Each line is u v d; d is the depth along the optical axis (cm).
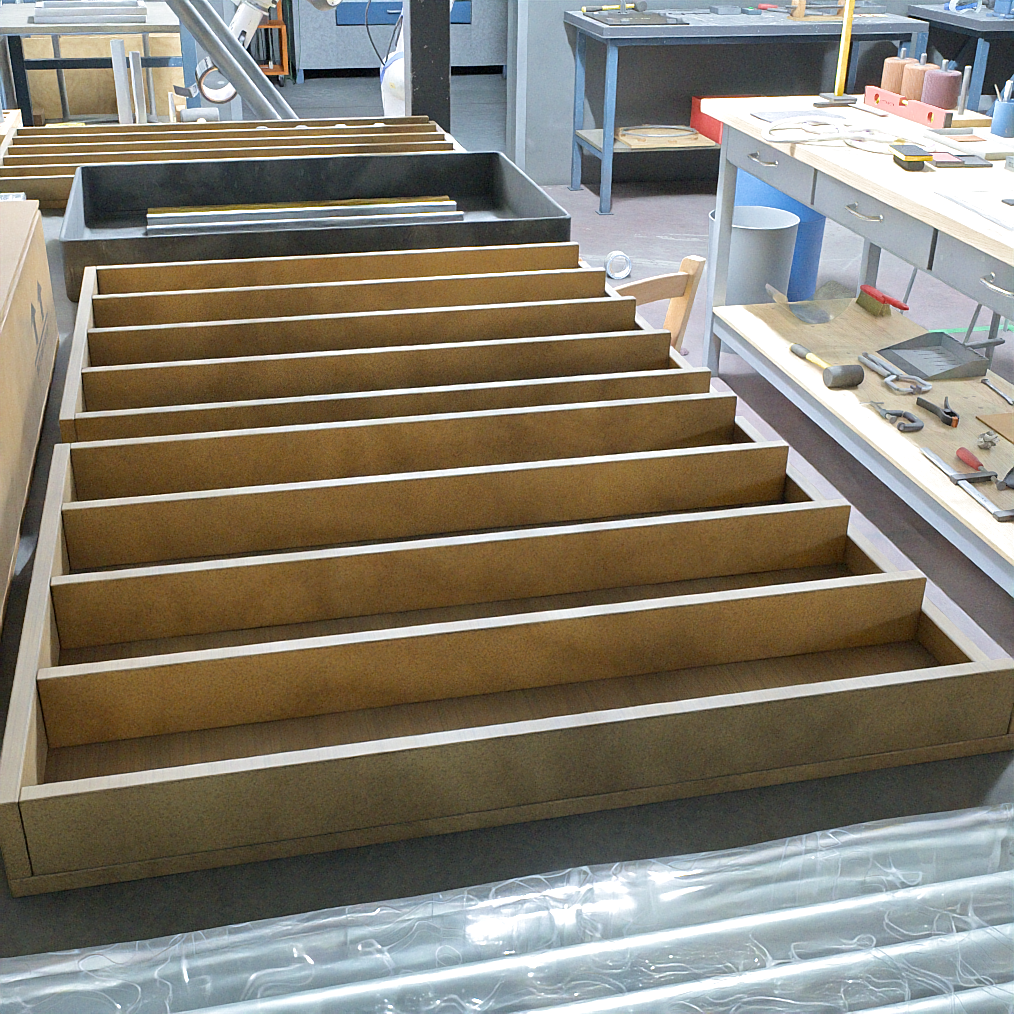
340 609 57.5
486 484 64.4
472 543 57.6
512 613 58.4
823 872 45.0
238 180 122.4
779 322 404.5
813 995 37.8
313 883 44.2
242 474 68.7
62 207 124.6
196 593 55.5
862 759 49.6
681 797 48.3
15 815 41.9
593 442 72.8
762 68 669.0
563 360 82.3
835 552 62.5
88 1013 39.2
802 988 37.8
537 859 45.4
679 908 43.4
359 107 861.6
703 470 67.0
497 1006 37.6
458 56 961.7
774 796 48.6
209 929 42.2
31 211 84.4
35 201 86.7
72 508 60.0
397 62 334.8
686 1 644.7
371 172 125.0
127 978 40.4
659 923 42.8
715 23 593.6
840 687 48.0
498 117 836.8
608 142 603.8
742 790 48.9
